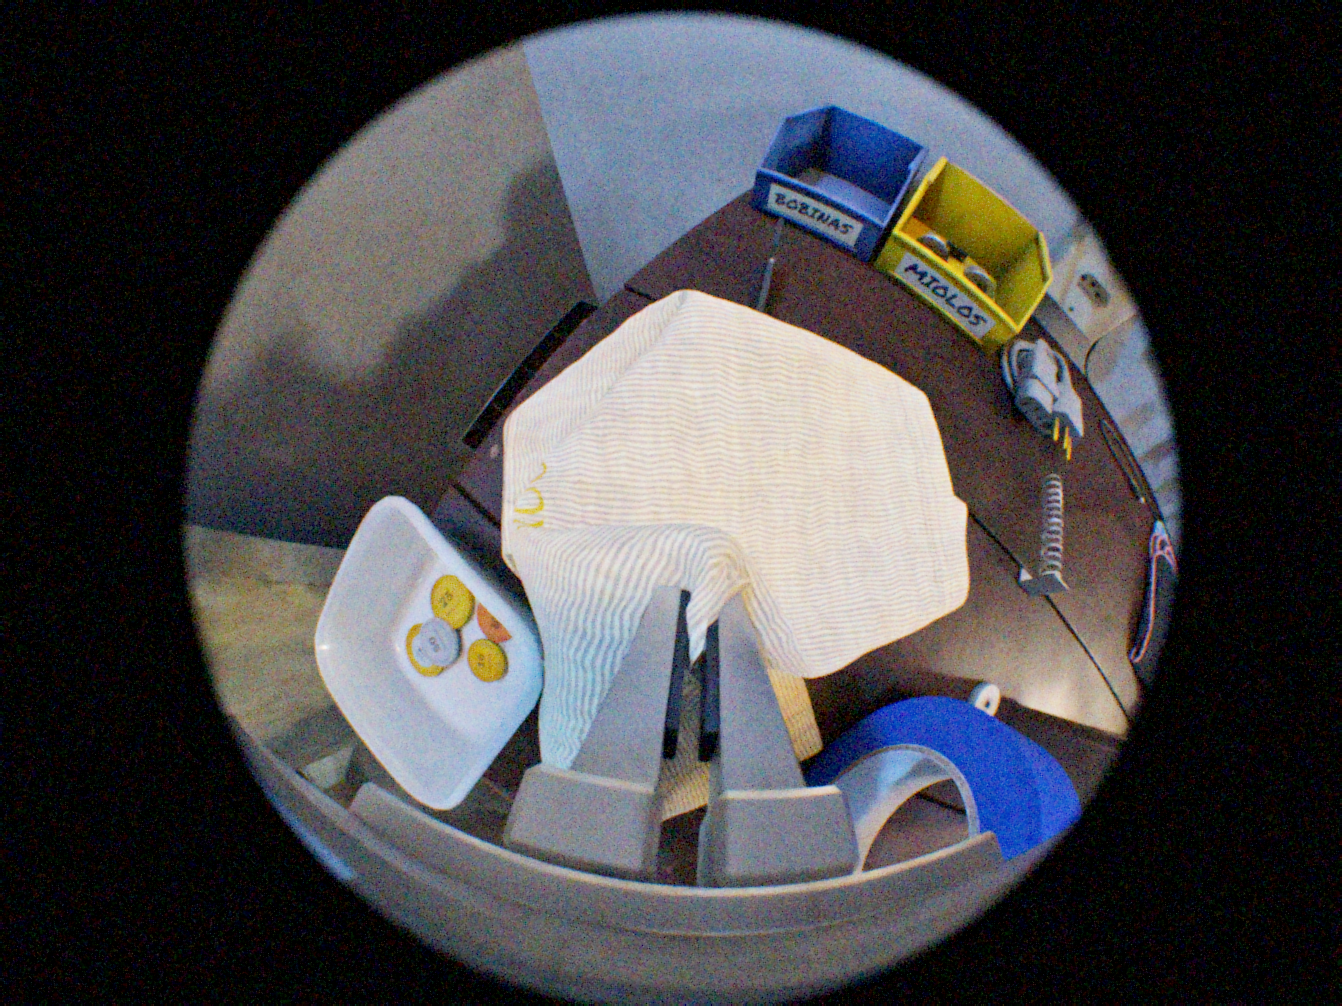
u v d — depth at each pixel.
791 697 0.122
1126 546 0.131
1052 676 0.119
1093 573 0.129
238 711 0.107
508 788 0.117
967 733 0.063
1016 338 0.162
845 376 0.126
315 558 0.155
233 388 0.136
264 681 0.133
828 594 0.125
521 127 0.229
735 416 0.113
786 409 0.119
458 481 0.144
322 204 0.119
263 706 0.143
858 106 0.120
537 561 0.080
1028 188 0.088
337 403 0.288
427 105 0.120
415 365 0.379
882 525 0.131
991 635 0.127
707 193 0.291
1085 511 0.138
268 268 0.110
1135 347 0.095
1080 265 0.088
